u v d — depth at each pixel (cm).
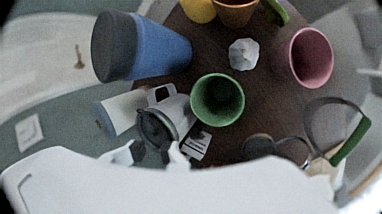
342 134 9.7
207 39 17.3
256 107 18.9
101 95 27.1
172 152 7.1
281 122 17.6
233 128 22.6
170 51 11.5
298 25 9.3
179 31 18.3
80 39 27.4
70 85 17.1
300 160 18.0
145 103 22.3
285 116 16.8
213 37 16.7
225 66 18.3
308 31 5.1
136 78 10.3
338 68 39.2
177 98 18.7
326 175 12.8
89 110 21.2
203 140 22.7
